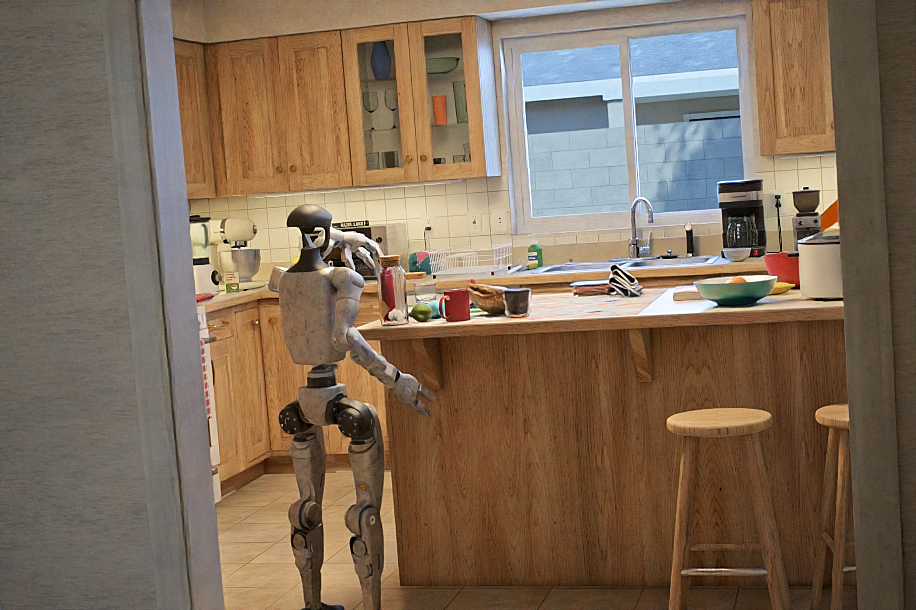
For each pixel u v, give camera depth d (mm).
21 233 2681
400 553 4843
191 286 2716
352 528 4315
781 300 4434
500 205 7090
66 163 2642
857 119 2264
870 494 2319
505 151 7065
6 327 2709
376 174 6906
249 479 6799
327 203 7322
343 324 4173
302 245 7197
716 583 4576
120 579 2702
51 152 2647
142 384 2633
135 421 2659
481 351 4697
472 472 4748
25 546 2748
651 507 4605
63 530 2723
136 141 2589
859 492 2326
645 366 4477
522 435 4691
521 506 4717
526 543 4725
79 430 2692
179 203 2684
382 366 4249
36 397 2708
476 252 7135
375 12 6806
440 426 4760
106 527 2698
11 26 2643
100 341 2661
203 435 2733
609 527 4647
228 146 7088
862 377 2304
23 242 2682
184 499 2650
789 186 6723
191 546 2659
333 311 4270
